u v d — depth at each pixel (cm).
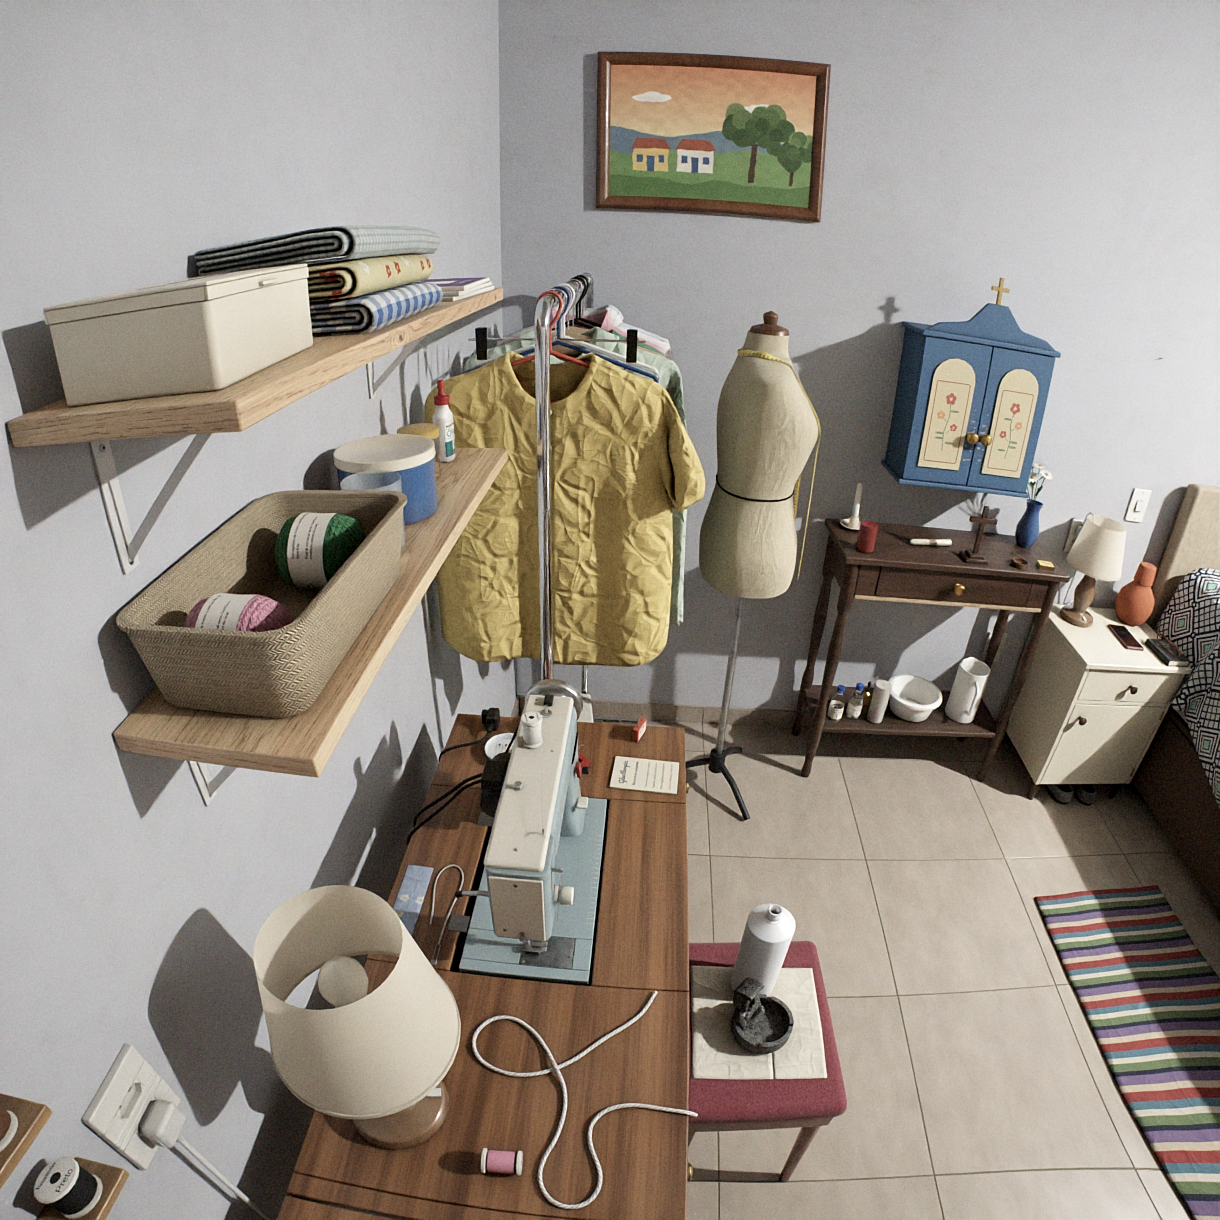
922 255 175.6
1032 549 205.3
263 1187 74.4
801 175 167.5
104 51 42.1
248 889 77.4
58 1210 40.7
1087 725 205.2
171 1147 57.3
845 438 206.9
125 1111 51.0
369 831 118.7
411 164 110.7
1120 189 156.5
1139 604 206.2
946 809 224.2
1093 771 214.9
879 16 143.7
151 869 58.9
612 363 131.5
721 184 171.5
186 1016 62.6
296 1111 85.9
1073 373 185.9
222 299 39.2
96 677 51.6
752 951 115.1
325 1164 68.9
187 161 53.7
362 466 85.2
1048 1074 140.6
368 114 89.9
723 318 192.4
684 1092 79.0
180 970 62.4
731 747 241.1
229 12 54.8
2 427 39.4
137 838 57.0
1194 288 166.4
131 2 43.8
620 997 91.3
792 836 216.6
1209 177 151.8
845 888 197.9
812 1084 107.3
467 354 163.6
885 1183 123.7
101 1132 47.1
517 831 88.3
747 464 166.2
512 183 177.2
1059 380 187.8
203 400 38.6
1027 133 153.2
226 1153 67.0
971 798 228.2
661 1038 85.8
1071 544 214.0
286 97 67.6
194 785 66.7
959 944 177.6
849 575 198.8
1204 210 155.9
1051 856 202.5
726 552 177.6
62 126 39.8
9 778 41.8
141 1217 52.0
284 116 68.1
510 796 93.6
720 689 258.7
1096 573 198.0
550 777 97.0
